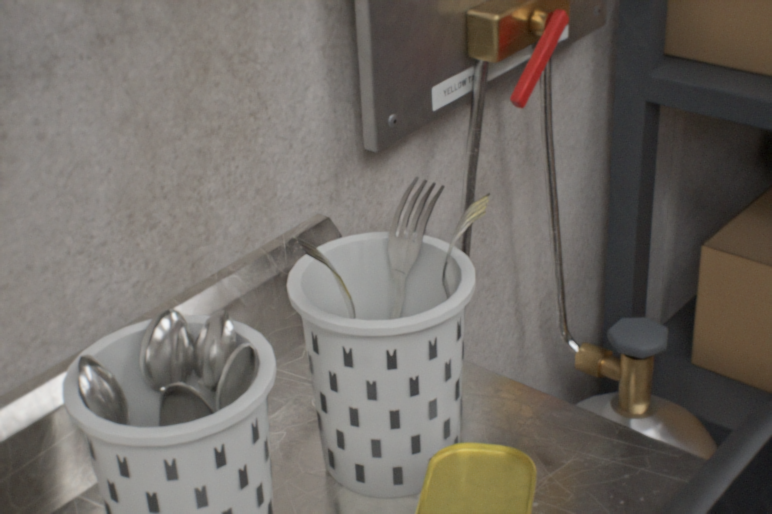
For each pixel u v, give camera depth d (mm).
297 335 898
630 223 1287
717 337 1381
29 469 731
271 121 875
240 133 854
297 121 897
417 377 703
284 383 862
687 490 597
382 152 990
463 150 1083
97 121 752
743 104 1148
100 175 766
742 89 1155
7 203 718
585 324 1382
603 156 1298
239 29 825
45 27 704
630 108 1227
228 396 665
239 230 881
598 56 1227
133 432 600
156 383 680
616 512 731
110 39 742
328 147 934
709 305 1370
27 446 725
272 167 890
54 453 743
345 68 923
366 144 931
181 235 837
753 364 1364
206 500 632
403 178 1023
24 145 715
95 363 646
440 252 748
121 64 754
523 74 967
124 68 757
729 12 1174
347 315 780
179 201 826
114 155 770
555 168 1132
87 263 778
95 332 800
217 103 828
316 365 722
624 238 1300
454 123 1059
